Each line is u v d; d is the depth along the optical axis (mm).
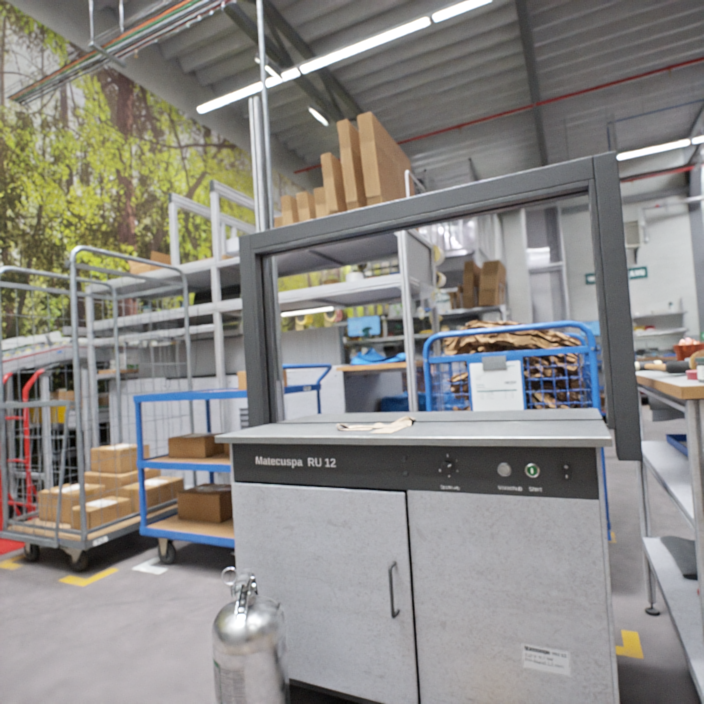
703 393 852
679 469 1268
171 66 5819
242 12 4474
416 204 1383
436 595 1129
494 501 1071
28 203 4128
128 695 1433
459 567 1105
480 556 1084
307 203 2979
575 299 9519
